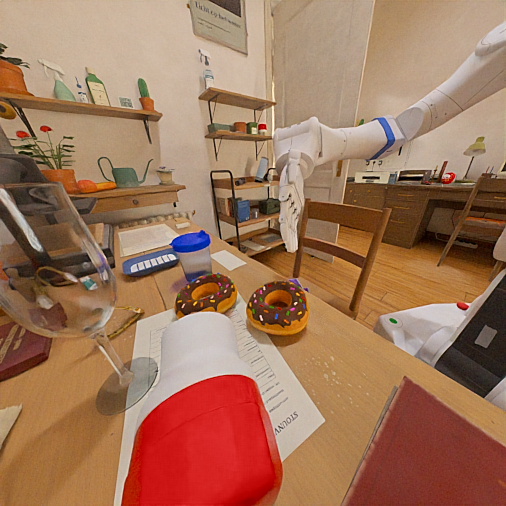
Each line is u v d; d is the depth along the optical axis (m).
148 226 0.762
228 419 0.100
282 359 0.214
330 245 0.756
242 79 1.617
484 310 0.493
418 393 0.141
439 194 1.783
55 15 0.933
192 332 0.158
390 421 0.126
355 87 1.265
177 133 1.433
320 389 0.185
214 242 0.566
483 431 0.120
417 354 0.654
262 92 1.774
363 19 1.127
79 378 0.204
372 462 0.110
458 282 1.523
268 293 0.278
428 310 0.779
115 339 0.250
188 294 0.280
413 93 2.177
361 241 2.397
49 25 0.931
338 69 1.317
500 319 0.467
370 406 0.170
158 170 1.333
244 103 1.586
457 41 1.826
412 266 1.781
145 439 0.098
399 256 1.979
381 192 2.375
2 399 0.188
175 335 0.159
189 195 1.642
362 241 2.396
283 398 0.178
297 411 0.168
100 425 0.165
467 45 1.788
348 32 1.213
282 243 2.017
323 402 0.174
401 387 0.145
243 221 1.673
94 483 0.135
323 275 1.699
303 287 0.841
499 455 0.110
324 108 1.477
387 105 2.398
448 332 0.579
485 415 0.161
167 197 1.230
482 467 0.106
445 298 1.354
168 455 0.088
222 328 0.173
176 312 0.259
